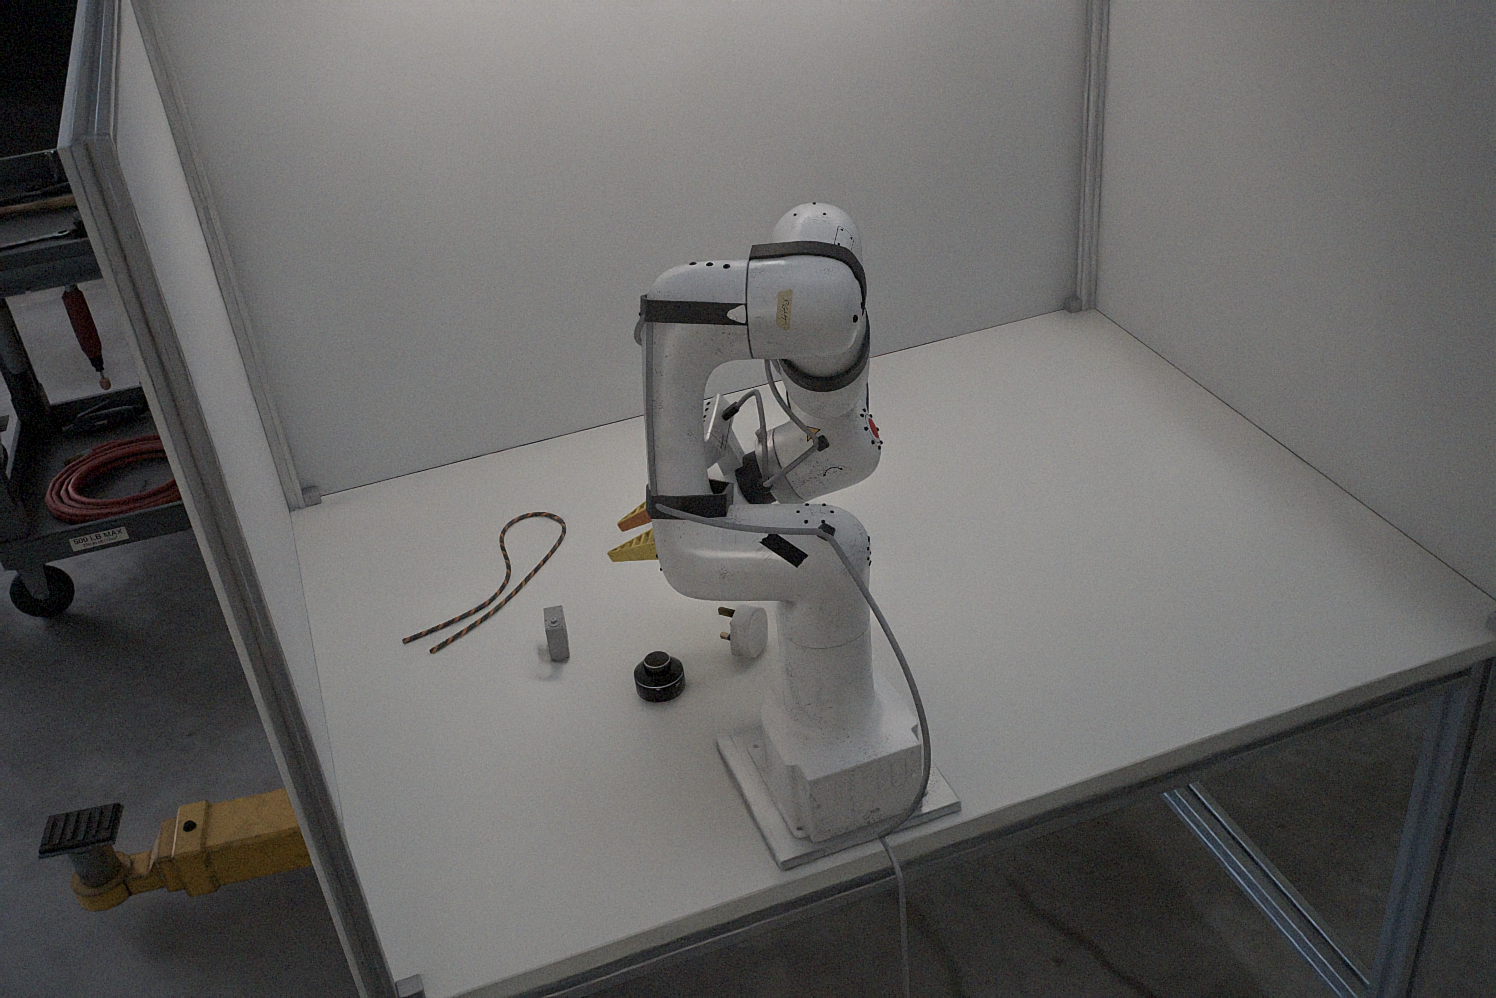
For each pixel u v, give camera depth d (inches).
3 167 124.84
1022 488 67.49
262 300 66.38
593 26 65.47
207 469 34.68
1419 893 64.23
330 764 54.39
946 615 60.10
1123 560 62.23
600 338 73.23
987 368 77.33
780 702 51.23
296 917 92.58
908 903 89.38
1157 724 53.69
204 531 35.45
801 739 49.66
